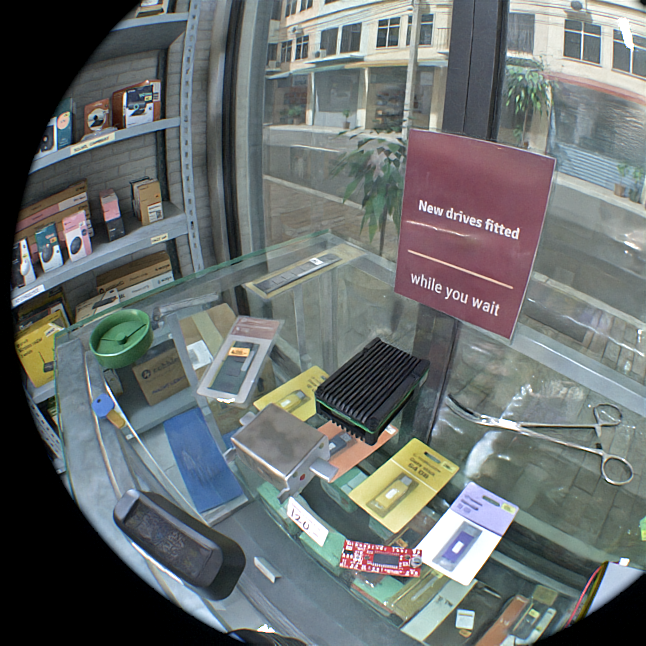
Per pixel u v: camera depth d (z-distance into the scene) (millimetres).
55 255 628
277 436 201
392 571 150
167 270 1173
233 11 872
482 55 455
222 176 1254
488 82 471
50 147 513
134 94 655
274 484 191
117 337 277
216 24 935
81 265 680
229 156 1198
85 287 1005
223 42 953
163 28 607
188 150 840
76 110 689
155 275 1135
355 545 165
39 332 609
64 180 773
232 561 125
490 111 496
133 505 128
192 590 103
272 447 193
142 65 831
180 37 888
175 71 963
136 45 671
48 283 590
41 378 626
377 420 229
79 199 754
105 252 749
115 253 770
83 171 835
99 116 671
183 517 141
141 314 311
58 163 719
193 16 611
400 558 158
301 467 187
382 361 281
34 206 595
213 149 1198
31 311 656
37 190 673
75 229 660
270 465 181
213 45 990
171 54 904
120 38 530
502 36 430
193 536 127
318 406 251
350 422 238
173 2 748
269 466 181
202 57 1020
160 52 852
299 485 191
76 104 675
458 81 505
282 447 194
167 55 882
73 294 959
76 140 751
